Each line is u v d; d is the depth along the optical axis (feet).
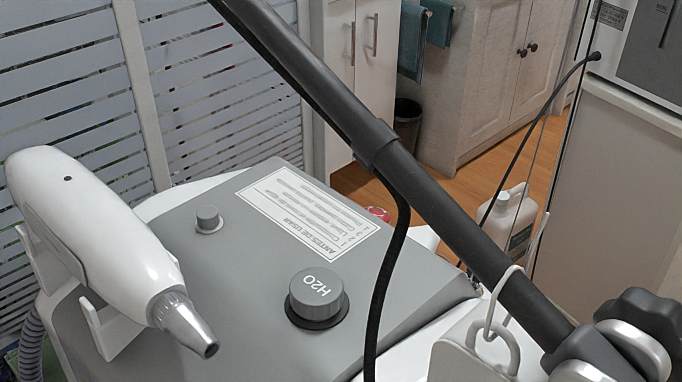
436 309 1.651
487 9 6.559
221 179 2.107
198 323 1.340
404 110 7.718
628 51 4.294
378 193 7.488
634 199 4.626
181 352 1.526
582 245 5.225
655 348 0.725
